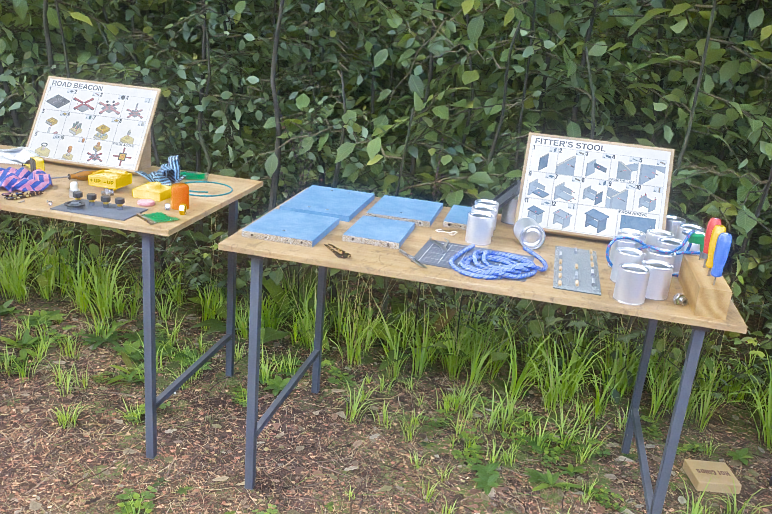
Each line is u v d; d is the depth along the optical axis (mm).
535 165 2343
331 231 2147
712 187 2792
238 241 1989
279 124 3002
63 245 3617
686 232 2161
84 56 3570
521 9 2847
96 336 3052
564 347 2965
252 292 2022
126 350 2955
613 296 1817
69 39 3517
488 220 2118
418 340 2956
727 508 2243
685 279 1908
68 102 2659
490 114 3098
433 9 3202
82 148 2603
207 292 3368
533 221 2159
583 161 2323
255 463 2211
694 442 2648
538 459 2499
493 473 2377
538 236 2134
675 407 1852
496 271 1863
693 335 1784
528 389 2967
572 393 2841
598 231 2261
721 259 1719
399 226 2190
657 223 2240
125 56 3641
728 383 3043
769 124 2579
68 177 2418
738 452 2635
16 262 3422
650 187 2271
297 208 2283
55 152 2615
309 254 1937
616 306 1768
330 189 2550
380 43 3714
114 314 3308
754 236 3690
